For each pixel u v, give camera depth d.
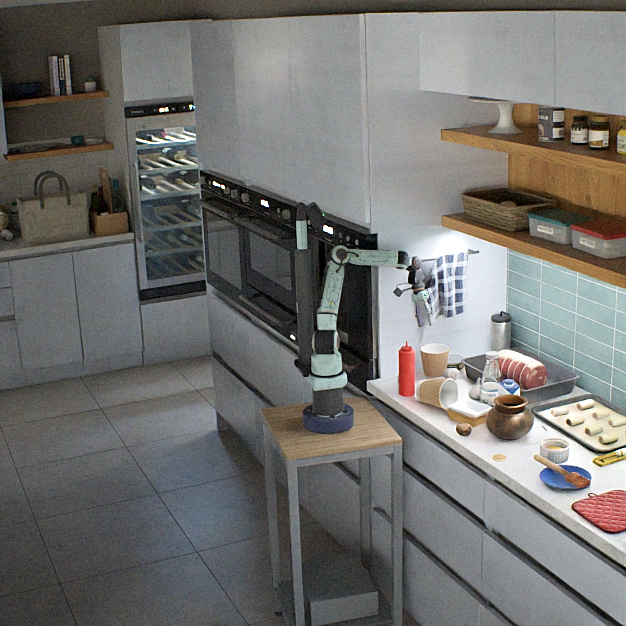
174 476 4.776
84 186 6.422
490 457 2.805
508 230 3.128
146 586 3.819
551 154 2.775
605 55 2.371
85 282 5.988
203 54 4.541
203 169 4.869
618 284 2.597
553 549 2.549
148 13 6.305
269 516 3.465
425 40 3.146
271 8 5.218
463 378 3.421
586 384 3.242
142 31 5.714
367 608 3.314
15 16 5.943
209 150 4.670
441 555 3.146
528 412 2.895
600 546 2.337
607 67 2.373
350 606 3.293
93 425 5.416
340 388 3.164
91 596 3.749
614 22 2.315
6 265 5.749
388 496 3.448
